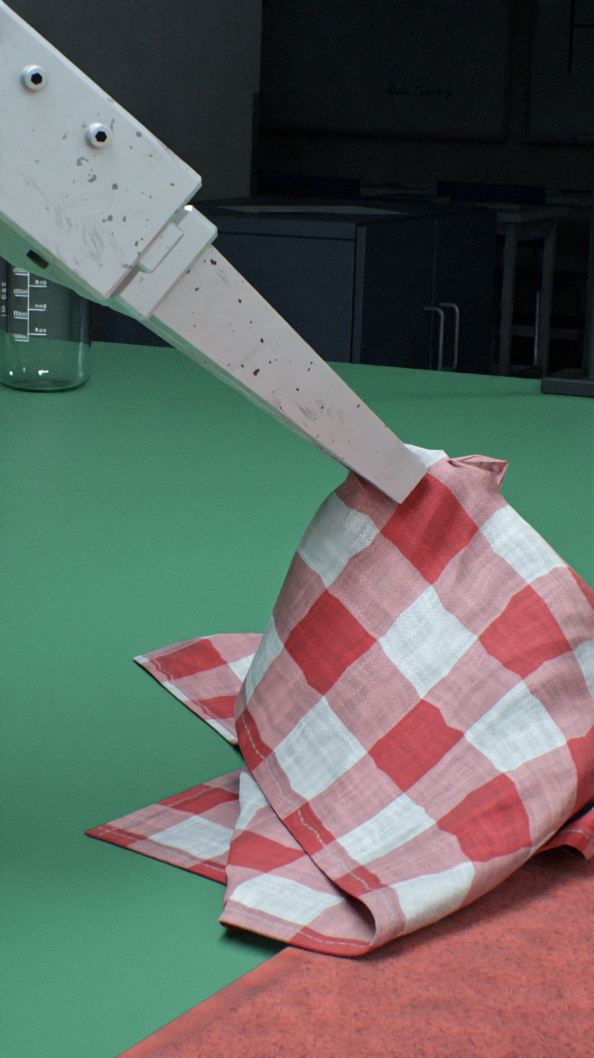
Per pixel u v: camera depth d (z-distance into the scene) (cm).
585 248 903.4
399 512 57.9
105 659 74.2
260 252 342.9
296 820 55.6
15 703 68.7
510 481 110.1
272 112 961.4
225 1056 43.2
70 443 118.5
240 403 135.0
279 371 54.5
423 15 919.5
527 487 108.5
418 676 56.5
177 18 393.2
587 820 53.5
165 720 67.2
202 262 52.5
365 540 57.7
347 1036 44.2
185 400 135.8
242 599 83.4
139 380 144.4
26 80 47.6
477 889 50.2
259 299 53.6
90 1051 44.1
